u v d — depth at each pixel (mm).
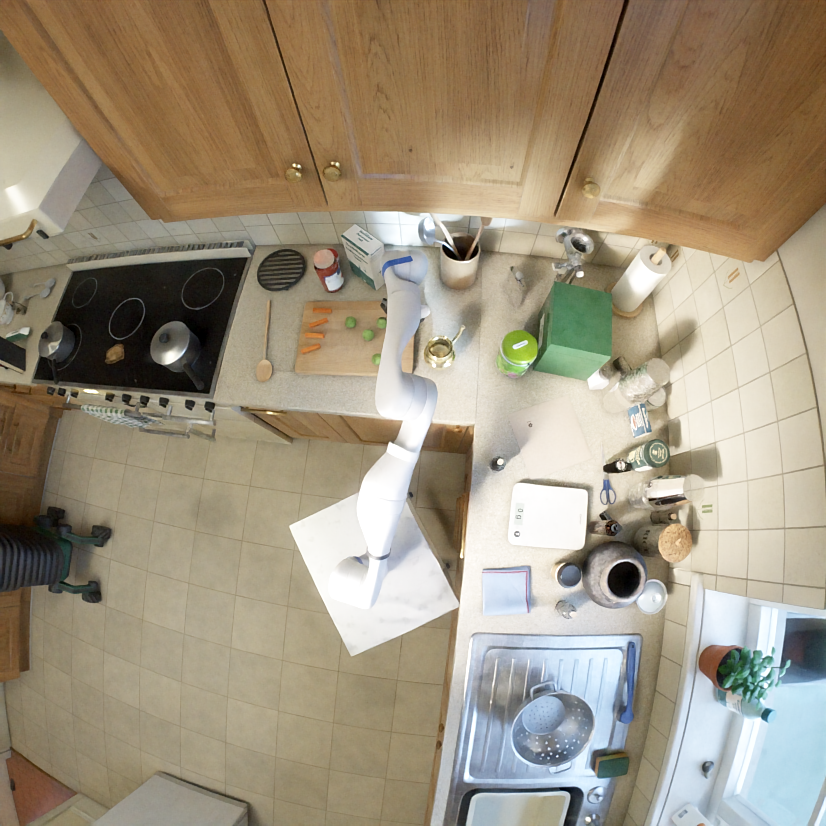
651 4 275
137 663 1764
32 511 1970
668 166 511
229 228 1249
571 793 845
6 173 436
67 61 358
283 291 1278
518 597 968
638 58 353
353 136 567
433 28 373
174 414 1556
